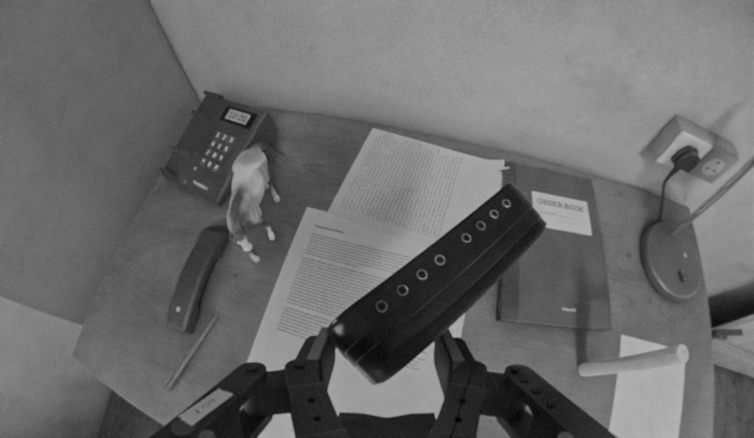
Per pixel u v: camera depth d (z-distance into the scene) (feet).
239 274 1.547
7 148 0.878
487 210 0.549
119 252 1.591
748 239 1.803
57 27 0.952
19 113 0.901
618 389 1.215
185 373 1.277
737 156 1.182
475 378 0.340
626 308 1.426
